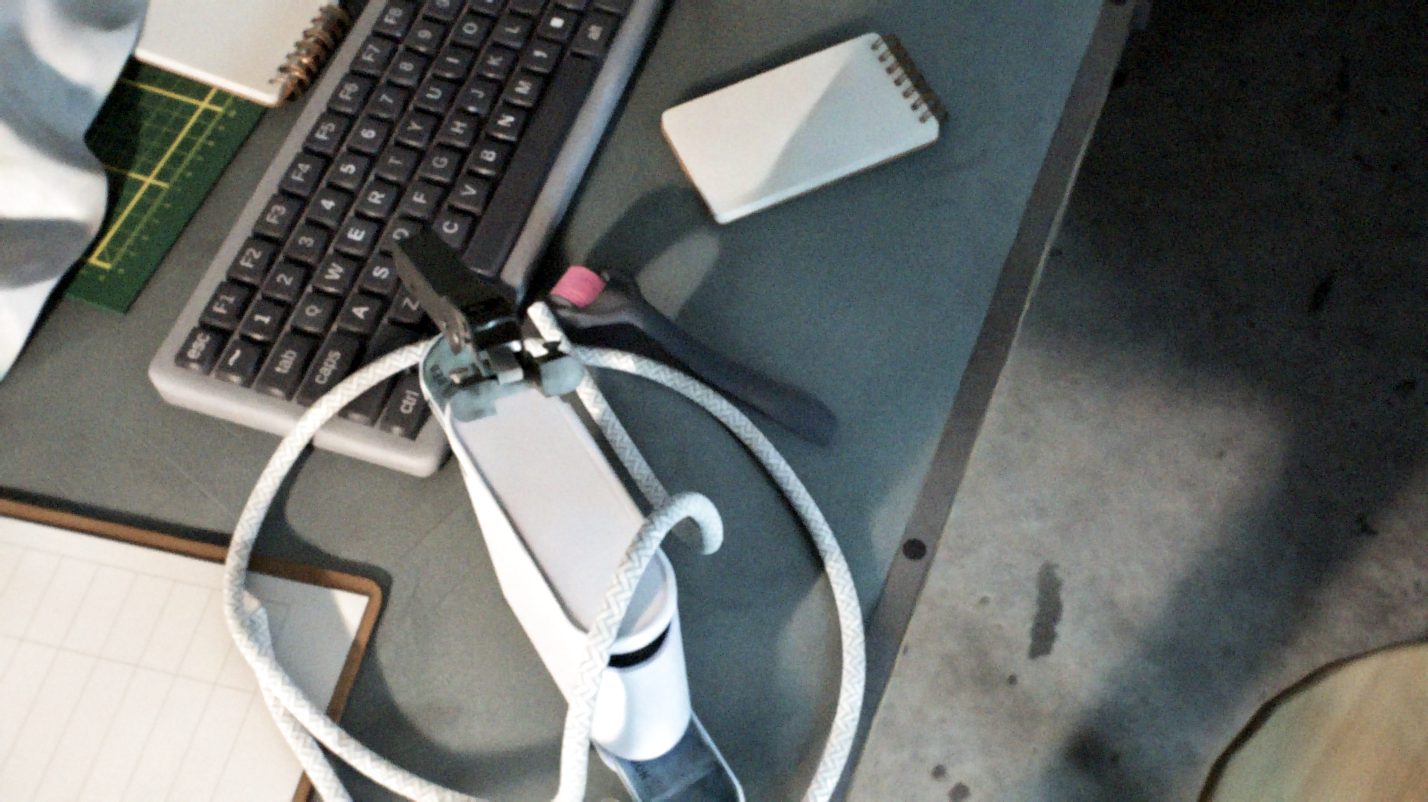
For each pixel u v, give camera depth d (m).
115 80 0.820
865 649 0.648
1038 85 0.797
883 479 0.688
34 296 0.730
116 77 0.821
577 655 0.539
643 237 0.759
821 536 0.667
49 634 0.662
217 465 0.705
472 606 0.665
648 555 0.522
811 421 0.687
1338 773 0.867
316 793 0.627
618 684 0.546
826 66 0.796
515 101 0.779
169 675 0.650
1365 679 0.894
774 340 0.727
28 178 0.758
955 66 0.806
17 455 0.712
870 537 0.674
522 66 0.791
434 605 0.666
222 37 0.816
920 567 0.665
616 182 0.777
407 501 0.692
